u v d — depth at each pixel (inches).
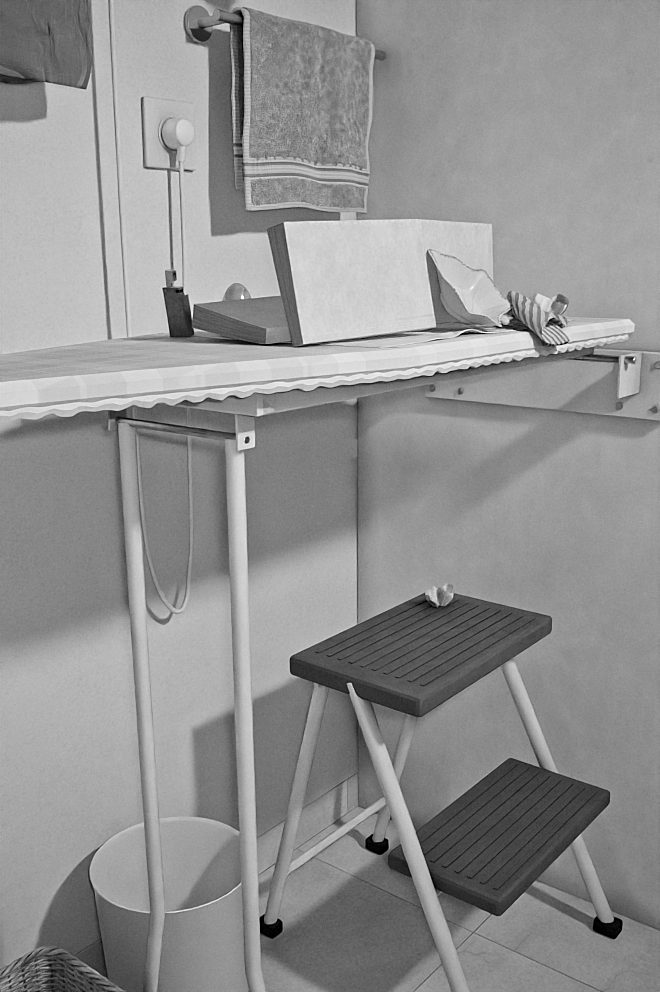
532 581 57.45
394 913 58.49
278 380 30.04
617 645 54.74
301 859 56.41
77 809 49.80
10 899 47.23
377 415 62.29
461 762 63.40
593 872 56.14
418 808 66.53
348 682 47.12
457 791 64.08
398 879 61.76
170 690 53.83
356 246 35.24
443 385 58.22
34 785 47.44
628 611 53.92
